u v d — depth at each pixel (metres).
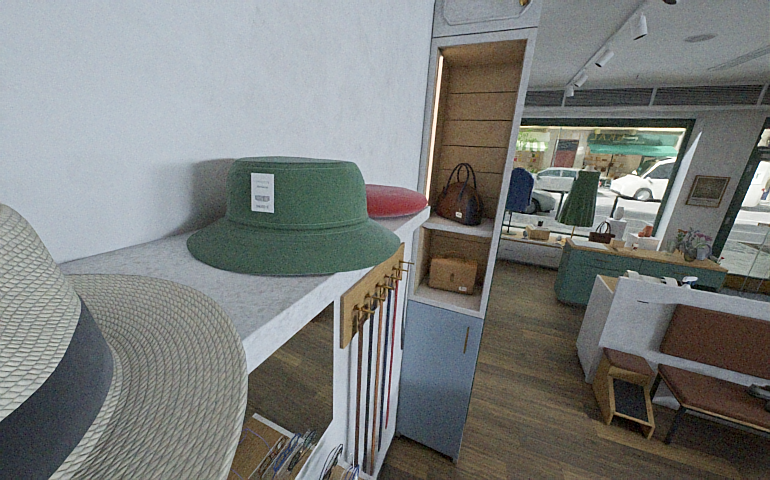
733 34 2.576
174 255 0.324
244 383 0.151
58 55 0.267
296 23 0.538
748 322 2.054
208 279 0.273
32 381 0.104
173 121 0.368
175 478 0.110
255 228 0.323
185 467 0.114
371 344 1.110
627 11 2.262
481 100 1.612
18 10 0.242
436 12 1.296
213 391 0.148
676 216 4.862
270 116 0.516
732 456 2.054
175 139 0.374
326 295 0.285
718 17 2.287
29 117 0.257
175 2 0.349
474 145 1.685
